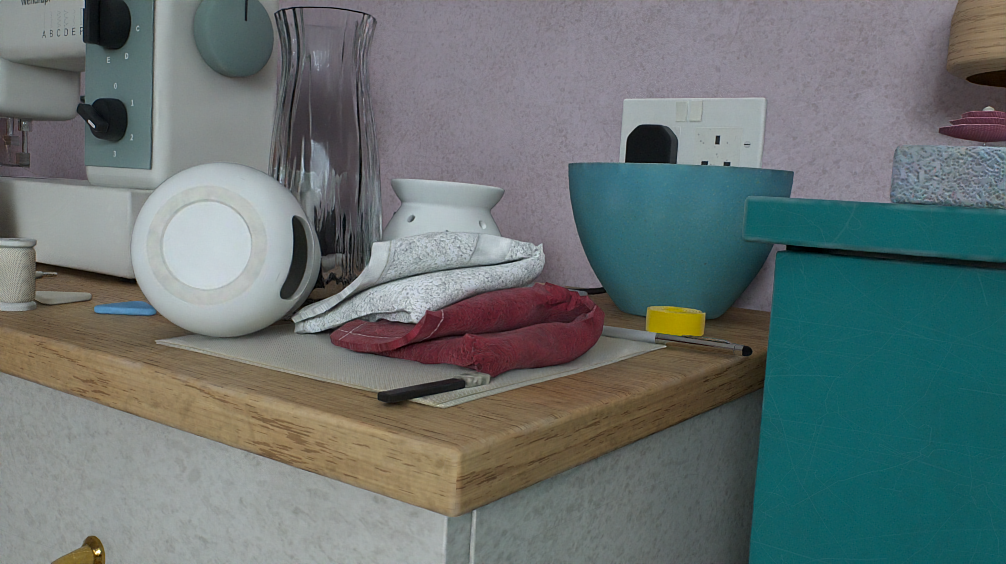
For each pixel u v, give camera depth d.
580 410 0.410
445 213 0.659
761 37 0.835
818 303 0.427
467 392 0.420
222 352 0.480
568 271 0.967
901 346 0.407
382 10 1.097
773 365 0.441
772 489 0.444
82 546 0.516
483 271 0.505
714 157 0.857
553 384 0.458
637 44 0.906
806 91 0.814
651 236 0.682
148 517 0.489
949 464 0.398
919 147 0.422
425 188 0.654
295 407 0.387
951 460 0.398
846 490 0.424
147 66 0.744
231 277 0.487
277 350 0.495
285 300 0.505
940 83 0.751
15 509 0.572
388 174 1.106
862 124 0.788
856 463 0.421
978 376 0.390
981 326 0.388
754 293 0.851
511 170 1.002
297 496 0.420
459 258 0.511
